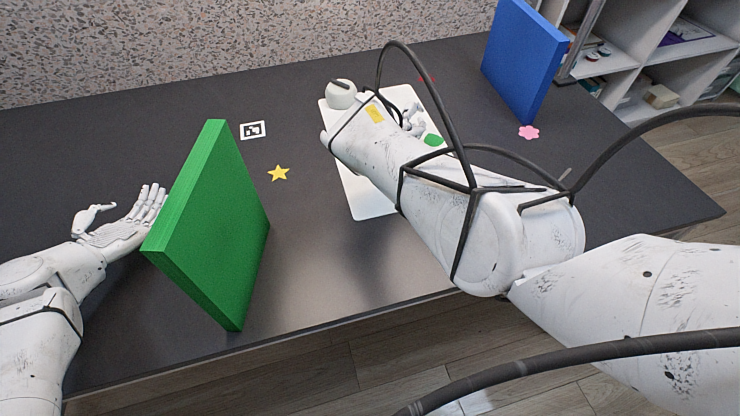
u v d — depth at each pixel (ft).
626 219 2.251
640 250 0.626
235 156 1.710
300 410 3.879
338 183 2.498
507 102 3.001
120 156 2.723
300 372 4.119
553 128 2.815
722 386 0.474
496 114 2.941
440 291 1.978
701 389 0.497
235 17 3.067
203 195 1.415
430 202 1.036
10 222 2.346
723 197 5.587
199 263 1.400
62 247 1.666
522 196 0.888
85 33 2.862
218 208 1.549
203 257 1.430
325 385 4.027
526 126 2.835
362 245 2.173
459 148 0.851
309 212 2.342
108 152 2.754
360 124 1.518
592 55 5.262
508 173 2.522
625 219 2.251
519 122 2.870
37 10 2.664
